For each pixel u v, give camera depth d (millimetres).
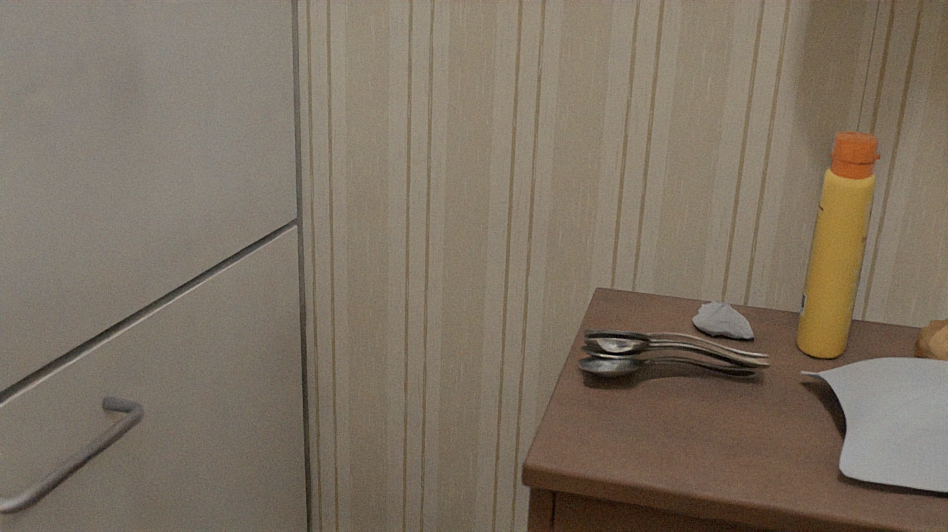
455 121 858
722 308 732
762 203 804
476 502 987
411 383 962
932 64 731
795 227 803
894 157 762
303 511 1007
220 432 799
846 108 760
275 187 846
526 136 844
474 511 992
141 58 623
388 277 929
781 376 667
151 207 656
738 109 785
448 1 823
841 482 530
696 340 655
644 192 830
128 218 631
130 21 605
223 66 729
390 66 858
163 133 660
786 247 811
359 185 906
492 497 980
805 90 765
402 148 881
